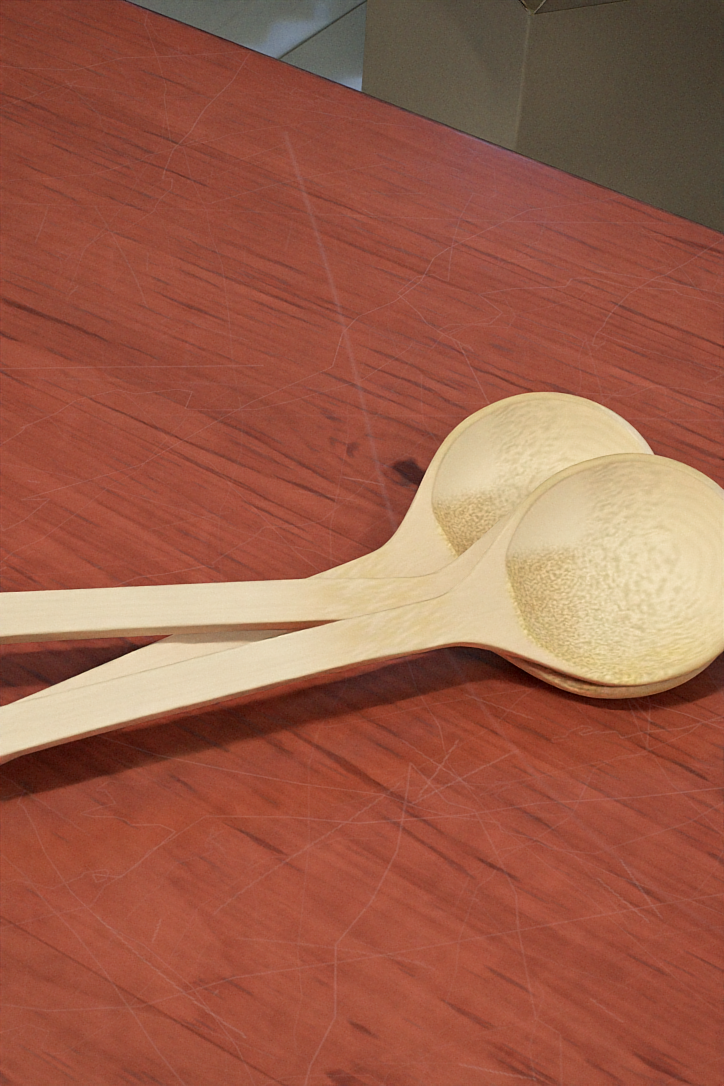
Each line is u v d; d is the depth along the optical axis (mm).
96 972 361
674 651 406
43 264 504
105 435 461
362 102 562
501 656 409
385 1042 354
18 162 534
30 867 376
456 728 405
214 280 503
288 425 466
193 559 434
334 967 364
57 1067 348
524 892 378
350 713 406
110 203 523
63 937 366
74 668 411
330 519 445
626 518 416
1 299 493
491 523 435
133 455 456
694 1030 359
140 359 480
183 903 372
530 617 403
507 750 402
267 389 475
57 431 461
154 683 381
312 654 389
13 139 541
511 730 406
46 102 554
